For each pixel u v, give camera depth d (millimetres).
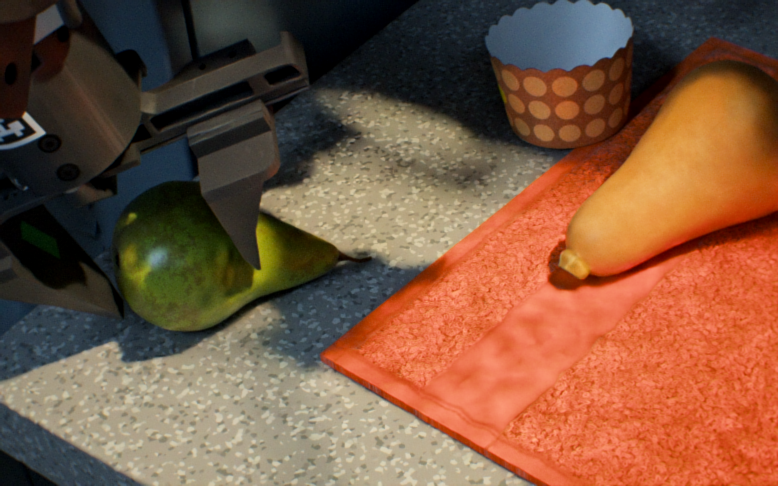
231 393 547
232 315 583
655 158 559
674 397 515
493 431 512
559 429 509
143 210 554
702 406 510
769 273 564
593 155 640
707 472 485
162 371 560
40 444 555
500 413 519
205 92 483
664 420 507
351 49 766
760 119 550
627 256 556
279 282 580
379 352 551
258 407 539
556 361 537
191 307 550
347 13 752
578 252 559
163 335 578
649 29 733
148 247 544
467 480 500
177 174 696
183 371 559
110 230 768
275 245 573
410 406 527
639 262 564
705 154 553
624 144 645
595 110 634
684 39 722
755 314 546
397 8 791
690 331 543
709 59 697
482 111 685
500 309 564
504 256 590
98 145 467
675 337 541
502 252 592
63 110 451
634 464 492
